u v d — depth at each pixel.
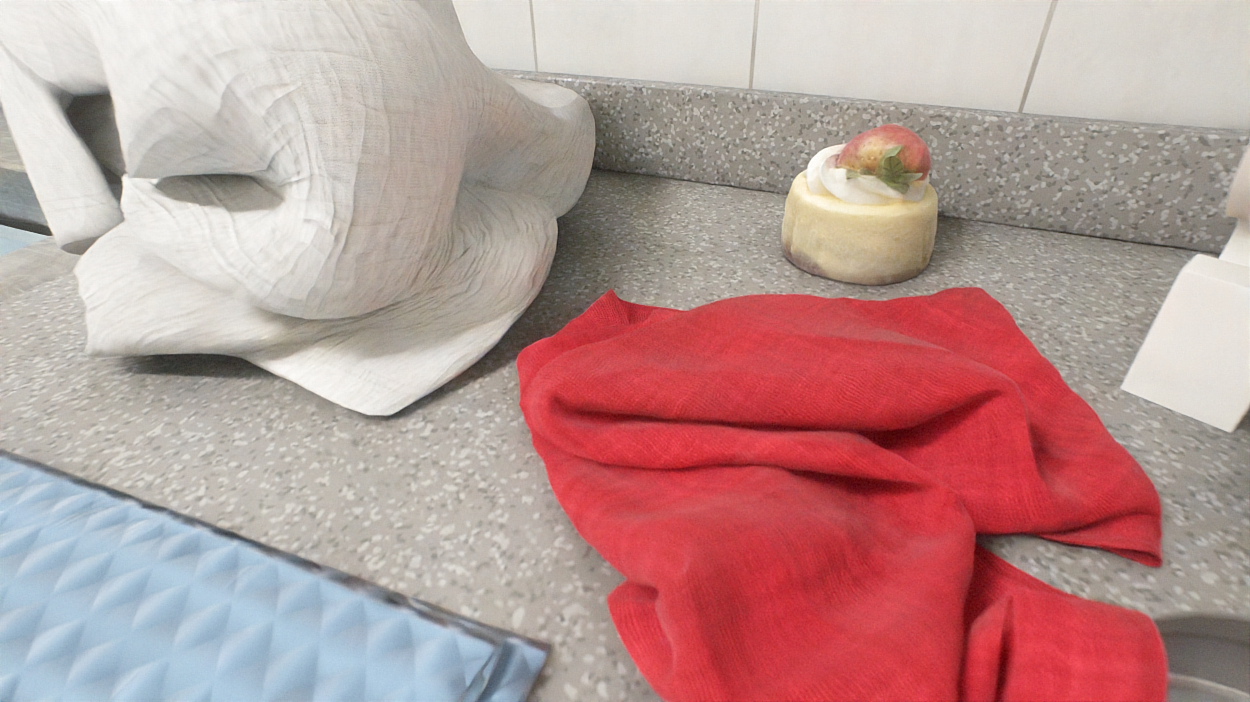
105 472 0.256
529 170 0.370
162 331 0.278
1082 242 0.382
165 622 0.193
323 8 0.236
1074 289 0.342
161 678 0.179
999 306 0.307
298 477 0.251
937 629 0.165
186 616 0.195
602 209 0.434
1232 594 0.201
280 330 0.292
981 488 0.220
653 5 0.422
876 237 0.336
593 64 0.459
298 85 0.229
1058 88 0.363
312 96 0.231
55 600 0.200
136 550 0.215
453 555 0.221
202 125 0.234
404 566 0.218
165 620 0.194
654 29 0.430
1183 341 0.255
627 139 0.467
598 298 0.347
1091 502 0.218
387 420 0.275
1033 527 0.213
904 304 0.316
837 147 0.366
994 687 0.161
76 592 0.202
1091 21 0.343
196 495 0.245
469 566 0.217
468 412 0.278
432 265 0.285
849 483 0.231
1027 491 0.214
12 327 0.341
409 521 0.233
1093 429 0.244
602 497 0.218
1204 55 0.333
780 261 0.373
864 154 0.334
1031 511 0.212
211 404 0.287
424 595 0.209
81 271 0.294
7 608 0.198
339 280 0.260
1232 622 0.166
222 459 0.260
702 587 0.163
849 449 0.214
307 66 0.230
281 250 0.254
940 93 0.387
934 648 0.160
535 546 0.223
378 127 0.243
